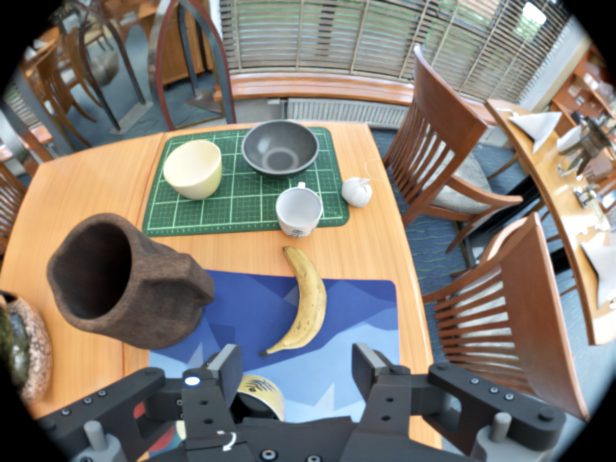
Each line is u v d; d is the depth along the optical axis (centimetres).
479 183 91.8
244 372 27.1
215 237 35.4
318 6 97.8
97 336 25.4
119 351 25.6
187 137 44.0
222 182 39.7
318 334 30.5
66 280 14.4
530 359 30.5
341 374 28.3
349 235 38.0
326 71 136.7
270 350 27.8
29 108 86.4
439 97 52.6
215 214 36.9
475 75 135.2
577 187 69.2
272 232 36.8
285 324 30.7
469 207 86.0
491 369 47.2
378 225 39.4
